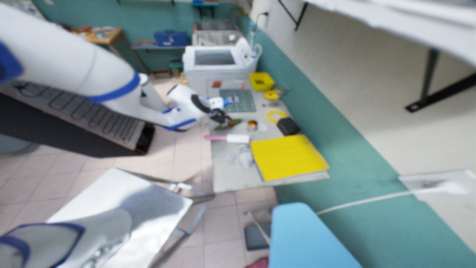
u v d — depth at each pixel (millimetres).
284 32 749
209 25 1845
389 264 393
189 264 946
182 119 421
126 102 271
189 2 1631
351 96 431
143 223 437
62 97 718
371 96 375
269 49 968
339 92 470
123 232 401
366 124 399
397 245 366
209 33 1602
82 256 321
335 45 459
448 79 248
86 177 1288
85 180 1270
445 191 248
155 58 2217
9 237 206
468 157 239
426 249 310
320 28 509
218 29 1903
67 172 1310
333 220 589
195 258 967
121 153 1263
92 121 871
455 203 261
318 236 433
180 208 467
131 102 277
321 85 545
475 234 244
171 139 1596
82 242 306
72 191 1207
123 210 450
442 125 262
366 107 392
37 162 1360
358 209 464
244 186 530
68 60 176
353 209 483
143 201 476
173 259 959
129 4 1585
